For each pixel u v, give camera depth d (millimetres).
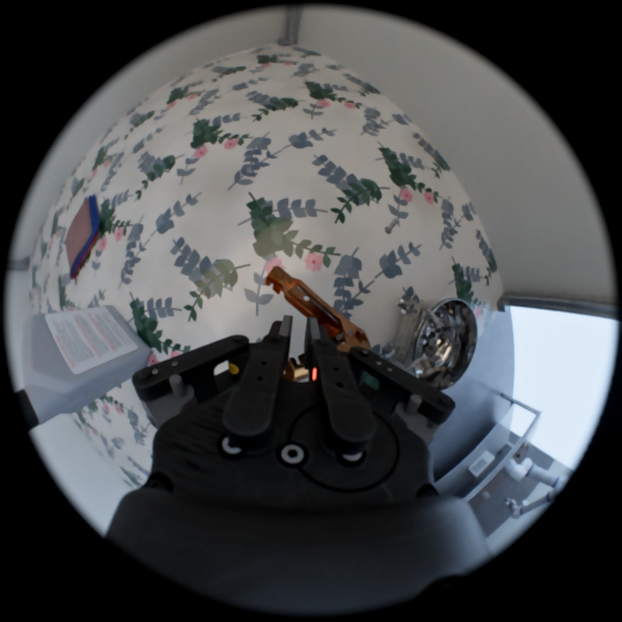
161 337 256
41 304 172
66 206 166
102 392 139
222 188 246
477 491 768
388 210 281
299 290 182
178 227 243
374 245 284
